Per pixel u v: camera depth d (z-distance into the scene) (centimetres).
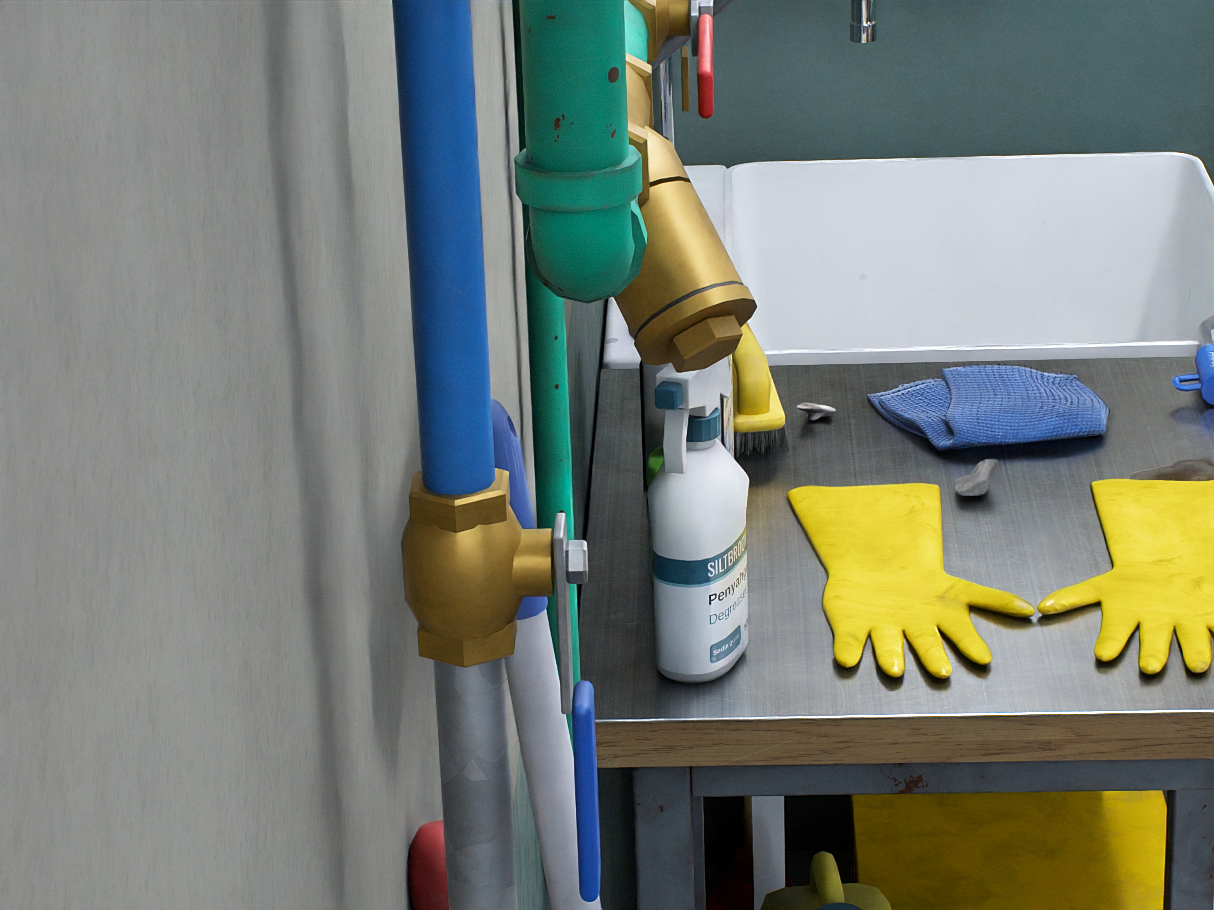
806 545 236.1
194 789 67.8
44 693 53.4
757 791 216.6
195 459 68.7
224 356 72.9
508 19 170.2
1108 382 264.7
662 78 292.5
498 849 92.6
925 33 326.0
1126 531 234.4
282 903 80.4
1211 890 282.1
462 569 88.1
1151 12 324.4
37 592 53.0
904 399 259.8
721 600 213.5
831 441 254.8
